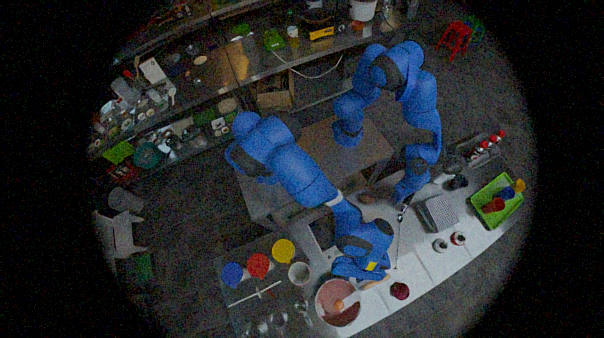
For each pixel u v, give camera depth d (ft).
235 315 2.872
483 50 9.097
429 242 3.154
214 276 5.487
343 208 2.210
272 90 6.771
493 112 7.318
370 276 2.324
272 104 6.660
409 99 1.979
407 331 4.595
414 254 3.097
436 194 3.413
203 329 4.864
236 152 1.641
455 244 3.081
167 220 6.283
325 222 3.307
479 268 5.057
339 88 7.359
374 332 4.664
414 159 2.430
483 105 7.490
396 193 2.988
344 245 1.911
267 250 3.279
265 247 3.302
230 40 9.140
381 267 2.133
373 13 5.662
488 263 5.077
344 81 7.501
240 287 3.051
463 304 4.704
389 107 7.661
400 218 3.351
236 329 2.782
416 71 1.831
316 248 3.247
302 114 7.776
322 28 5.418
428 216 3.174
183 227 6.156
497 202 3.080
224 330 4.855
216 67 5.406
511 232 5.351
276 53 5.457
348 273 2.319
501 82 8.049
